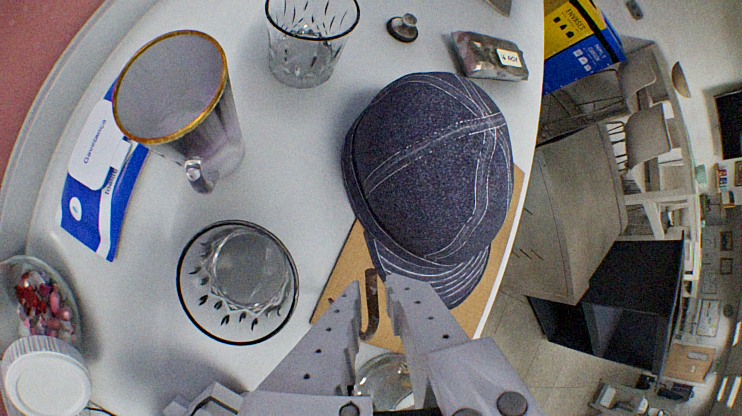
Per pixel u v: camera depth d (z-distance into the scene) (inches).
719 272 84.48
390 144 7.34
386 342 10.54
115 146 6.10
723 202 42.91
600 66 46.37
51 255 5.71
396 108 7.19
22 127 3.47
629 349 38.39
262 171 9.50
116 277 7.14
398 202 7.88
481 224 7.53
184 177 8.45
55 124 5.29
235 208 9.09
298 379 2.29
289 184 9.82
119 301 7.09
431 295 3.58
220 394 6.65
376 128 7.78
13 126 2.90
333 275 10.00
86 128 5.55
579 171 27.41
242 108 9.31
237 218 9.10
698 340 83.98
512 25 15.73
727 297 66.75
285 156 9.82
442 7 13.25
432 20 12.83
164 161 8.17
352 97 10.87
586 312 42.69
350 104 10.82
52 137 5.37
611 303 35.94
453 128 6.40
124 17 6.20
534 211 28.07
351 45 11.01
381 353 10.62
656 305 26.48
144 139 3.61
